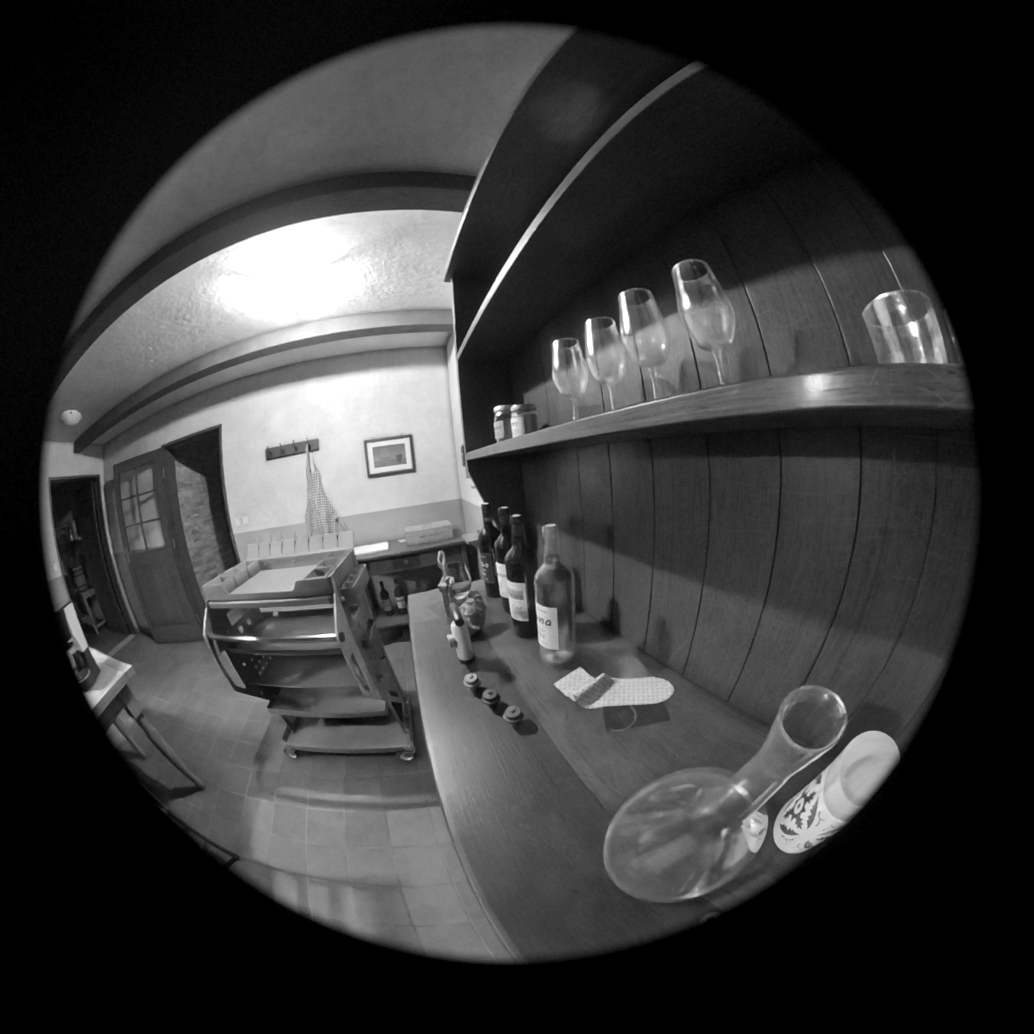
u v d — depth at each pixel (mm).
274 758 532
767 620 225
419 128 230
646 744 246
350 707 800
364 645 846
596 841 111
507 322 596
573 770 233
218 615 568
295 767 544
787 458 201
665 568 410
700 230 193
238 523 1500
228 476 1448
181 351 641
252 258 471
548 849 111
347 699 845
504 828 147
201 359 836
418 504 2131
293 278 702
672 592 396
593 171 152
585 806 169
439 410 2135
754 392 113
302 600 672
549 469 751
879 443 82
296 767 547
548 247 320
